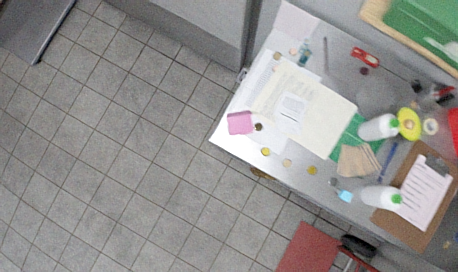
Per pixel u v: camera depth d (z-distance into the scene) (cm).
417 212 108.7
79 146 201.1
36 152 200.6
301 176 110.2
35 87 204.7
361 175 109.5
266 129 111.7
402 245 108.0
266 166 110.5
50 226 196.2
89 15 209.4
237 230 196.4
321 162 110.7
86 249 195.0
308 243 195.1
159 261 194.5
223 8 131.6
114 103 203.7
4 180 198.8
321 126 111.5
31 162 200.0
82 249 195.0
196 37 181.5
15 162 199.9
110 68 205.9
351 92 113.1
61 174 199.4
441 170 109.6
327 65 113.0
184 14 159.4
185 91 204.6
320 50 114.5
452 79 107.4
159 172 199.6
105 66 206.0
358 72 113.8
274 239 195.9
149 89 204.7
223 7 130.8
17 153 200.5
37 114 203.0
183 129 202.3
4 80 205.2
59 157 200.4
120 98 204.0
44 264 193.8
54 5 200.9
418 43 66.5
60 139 201.5
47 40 199.5
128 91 204.5
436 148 111.3
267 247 195.5
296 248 194.9
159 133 202.0
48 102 203.8
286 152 111.0
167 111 203.3
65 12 201.5
